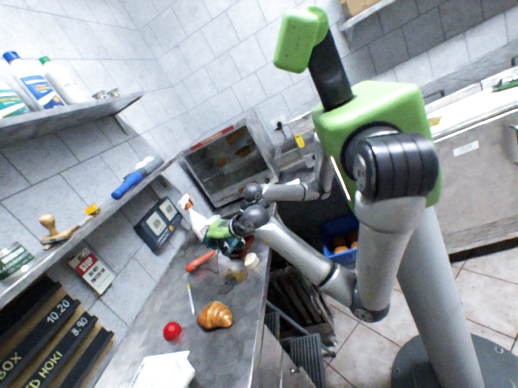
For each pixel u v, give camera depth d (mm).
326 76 548
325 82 550
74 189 915
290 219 2295
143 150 1328
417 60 1619
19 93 869
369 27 1574
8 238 695
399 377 1168
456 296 747
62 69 897
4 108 688
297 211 2247
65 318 699
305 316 1413
